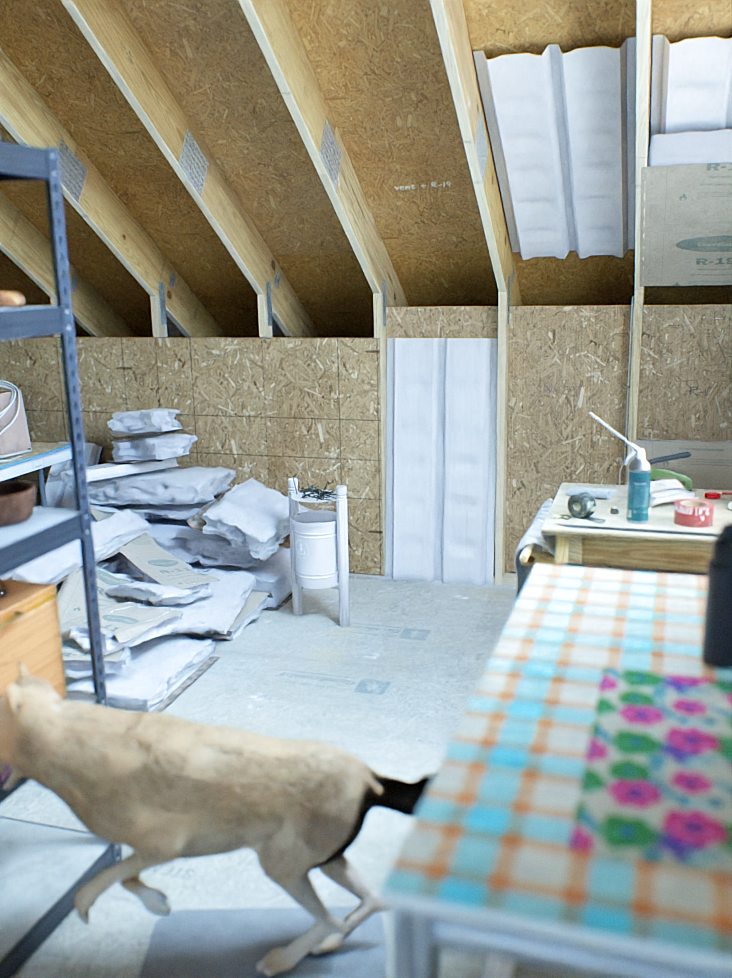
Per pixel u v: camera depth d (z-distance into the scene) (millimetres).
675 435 4343
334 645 3974
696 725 1476
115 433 4697
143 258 4735
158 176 4295
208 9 3324
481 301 4895
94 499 4729
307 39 3386
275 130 3875
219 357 4837
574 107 3421
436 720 3301
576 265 4463
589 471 4500
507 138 3628
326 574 4115
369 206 4266
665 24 3094
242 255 4430
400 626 4169
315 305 5194
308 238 4582
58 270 2137
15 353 5202
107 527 4257
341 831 2023
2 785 2006
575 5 3077
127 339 4972
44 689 2004
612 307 4296
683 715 1509
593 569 2238
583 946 1047
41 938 2211
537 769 1359
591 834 1201
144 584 3875
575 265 4464
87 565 2306
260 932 2239
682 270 3986
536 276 4601
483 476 4564
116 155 4195
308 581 4125
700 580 2146
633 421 4300
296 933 2234
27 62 3719
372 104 3648
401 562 4757
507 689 1616
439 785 1322
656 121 3486
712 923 1036
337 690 3551
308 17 3290
